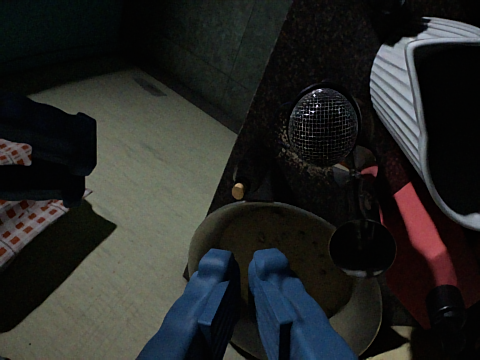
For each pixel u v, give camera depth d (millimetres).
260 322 109
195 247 422
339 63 282
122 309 474
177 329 88
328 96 154
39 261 459
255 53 1093
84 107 845
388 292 376
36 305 406
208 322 88
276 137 346
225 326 102
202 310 93
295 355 86
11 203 425
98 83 986
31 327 379
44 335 382
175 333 86
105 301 470
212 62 1183
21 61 795
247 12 1035
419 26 182
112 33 1157
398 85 168
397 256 241
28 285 421
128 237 587
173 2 1134
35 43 821
